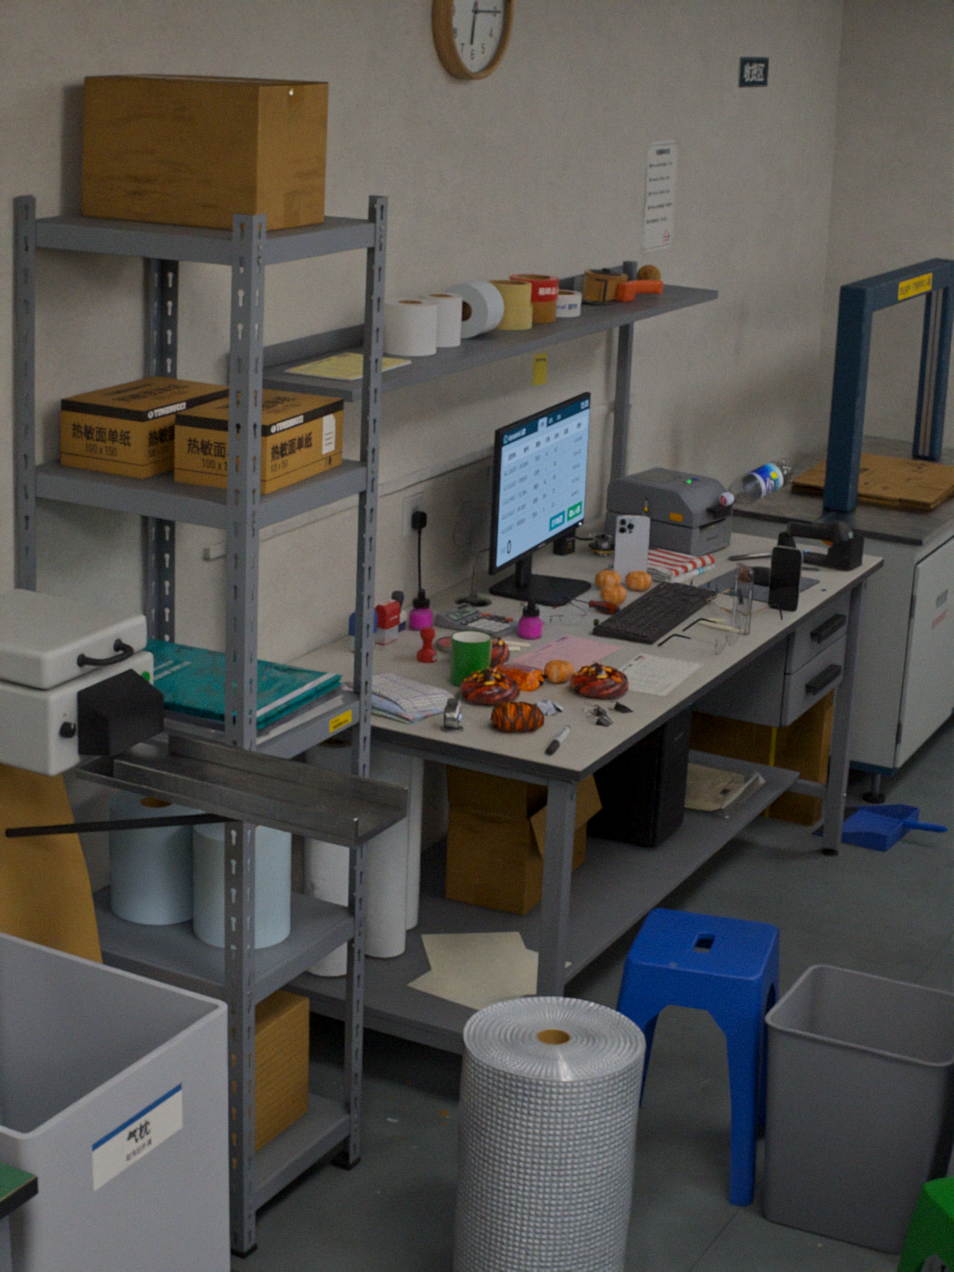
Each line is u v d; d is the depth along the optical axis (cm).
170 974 360.2
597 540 526.4
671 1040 457.2
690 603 485.2
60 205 347.4
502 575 506.0
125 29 353.3
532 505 482.1
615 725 408.5
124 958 364.2
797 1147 380.2
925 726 607.2
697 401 618.6
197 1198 291.3
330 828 298.9
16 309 342.5
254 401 326.0
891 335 698.1
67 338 356.0
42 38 334.5
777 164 645.7
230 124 326.1
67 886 348.6
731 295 628.8
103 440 347.6
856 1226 379.5
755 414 664.7
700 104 583.3
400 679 419.5
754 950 394.8
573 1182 342.6
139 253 327.5
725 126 602.5
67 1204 262.5
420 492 477.3
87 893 353.2
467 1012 422.6
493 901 469.9
